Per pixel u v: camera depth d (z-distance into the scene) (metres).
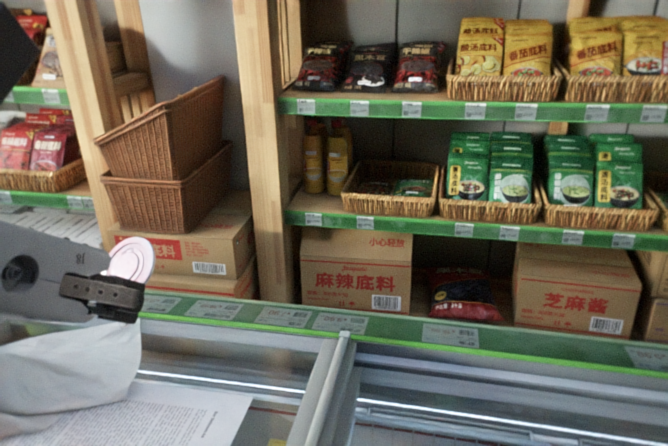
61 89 1.937
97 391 0.734
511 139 2.024
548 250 2.077
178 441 0.665
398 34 2.070
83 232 2.228
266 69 1.725
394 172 2.190
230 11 1.983
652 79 1.560
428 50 1.868
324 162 2.078
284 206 1.959
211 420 0.692
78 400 0.715
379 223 1.902
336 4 2.071
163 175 1.828
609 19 1.762
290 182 2.207
